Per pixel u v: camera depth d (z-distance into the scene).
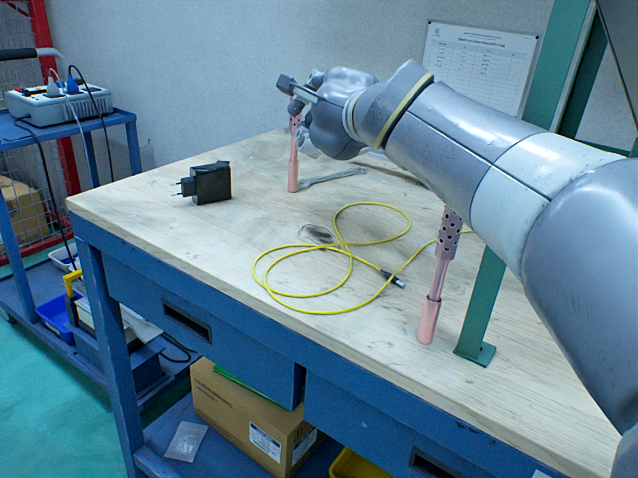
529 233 0.218
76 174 1.875
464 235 0.764
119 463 1.221
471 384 0.483
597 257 0.181
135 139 1.513
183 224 0.727
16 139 1.255
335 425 0.600
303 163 0.989
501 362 0.514
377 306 0.584
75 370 1.479
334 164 0.997
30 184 2.265
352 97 0.528
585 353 0.181
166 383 1.273
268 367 0.636
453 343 0.535
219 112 1.358
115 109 1.532
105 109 1.479
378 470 1.084
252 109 1.283
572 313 0.187
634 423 0.162
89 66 1.632
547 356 0.528
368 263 0.662
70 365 1.496
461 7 0.890
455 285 0.637
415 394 0.492
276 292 0.590
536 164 0.232
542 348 0.539
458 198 0.288
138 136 1.624
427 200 0.872
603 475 0.403
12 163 2.292
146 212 0.752
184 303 0.697
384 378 0.509
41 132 1.324
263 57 1.196
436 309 0.505
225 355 0.687
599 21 0.554
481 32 0.885
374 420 0.554
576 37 0.348
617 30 0.361
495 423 0.447
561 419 0.452
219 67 1.293
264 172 0.931
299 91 0.551
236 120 1.332
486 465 0.473
